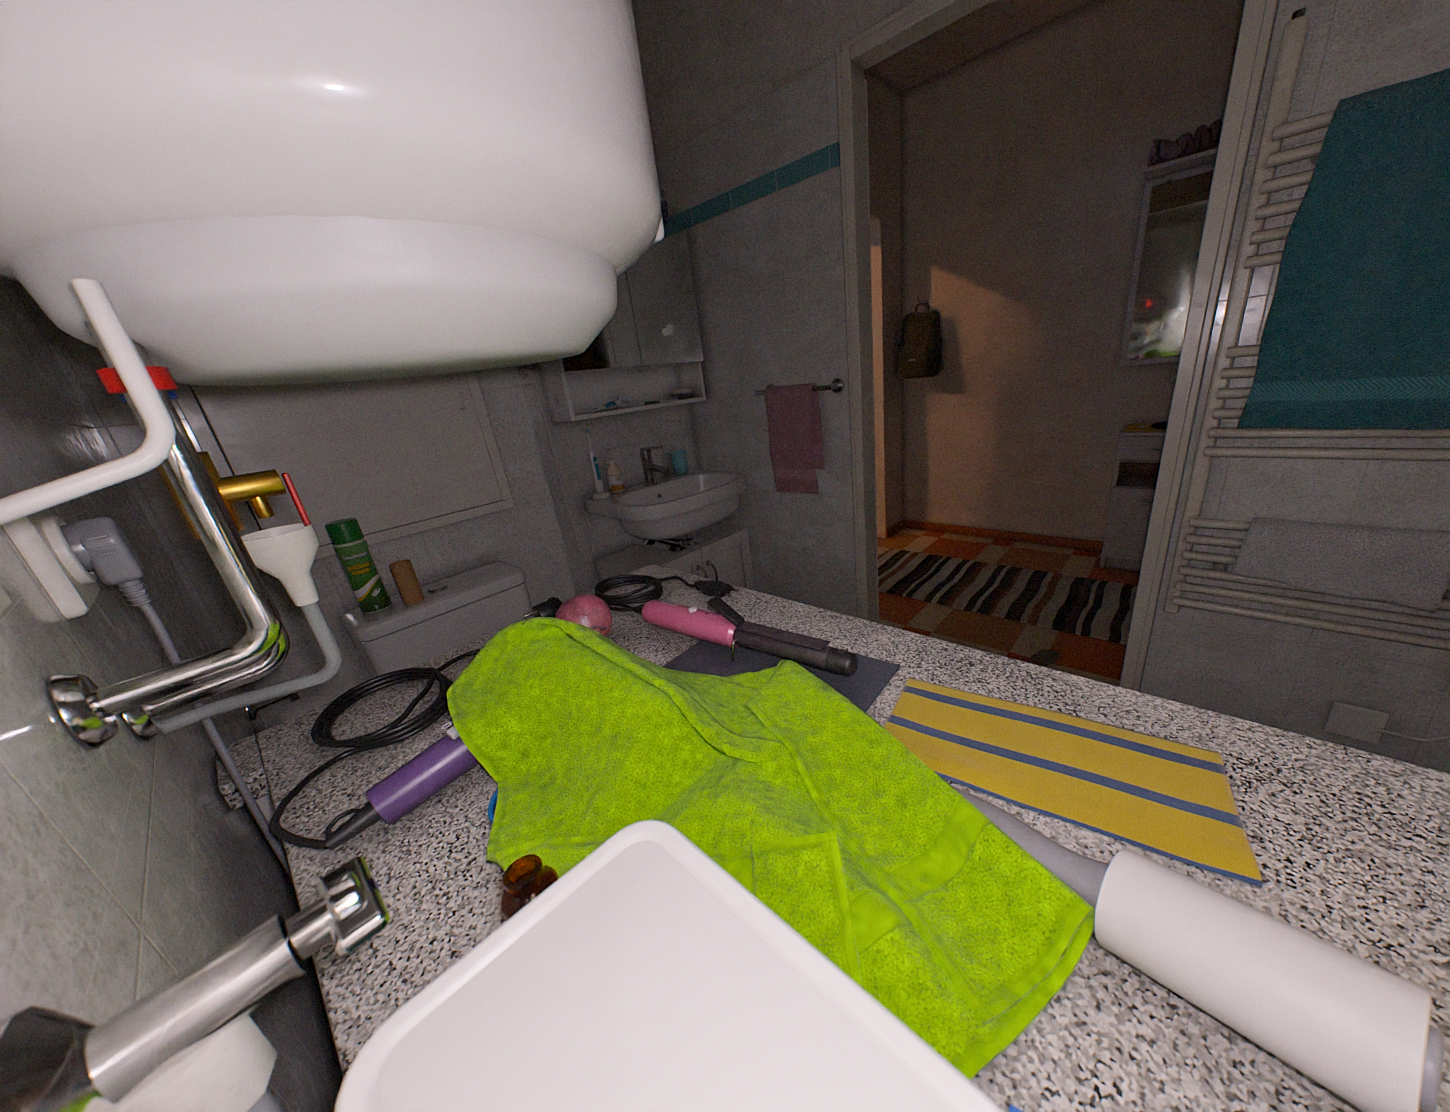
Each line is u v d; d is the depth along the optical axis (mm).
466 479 1306
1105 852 318
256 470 1010
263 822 454
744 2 1453
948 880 304
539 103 247
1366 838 309
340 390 1088
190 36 177
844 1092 135
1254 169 899
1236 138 940
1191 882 244
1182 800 344
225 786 470
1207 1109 210
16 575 290
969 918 283
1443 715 1019
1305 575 1002
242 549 307
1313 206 851
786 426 1760
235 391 971
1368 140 793
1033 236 2638
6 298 674
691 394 2011
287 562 387
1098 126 2341
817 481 1765
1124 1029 237
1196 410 1113
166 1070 152
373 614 1111
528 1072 146
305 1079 331
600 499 1809
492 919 320
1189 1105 211
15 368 530
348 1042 266
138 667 426
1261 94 907
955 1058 225
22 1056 134
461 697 454
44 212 212
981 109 2602
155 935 242
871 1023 146
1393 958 251
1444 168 761
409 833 393
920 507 3583
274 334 262
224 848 407
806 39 1378
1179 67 2122
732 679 516
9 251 237
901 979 250
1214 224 995
